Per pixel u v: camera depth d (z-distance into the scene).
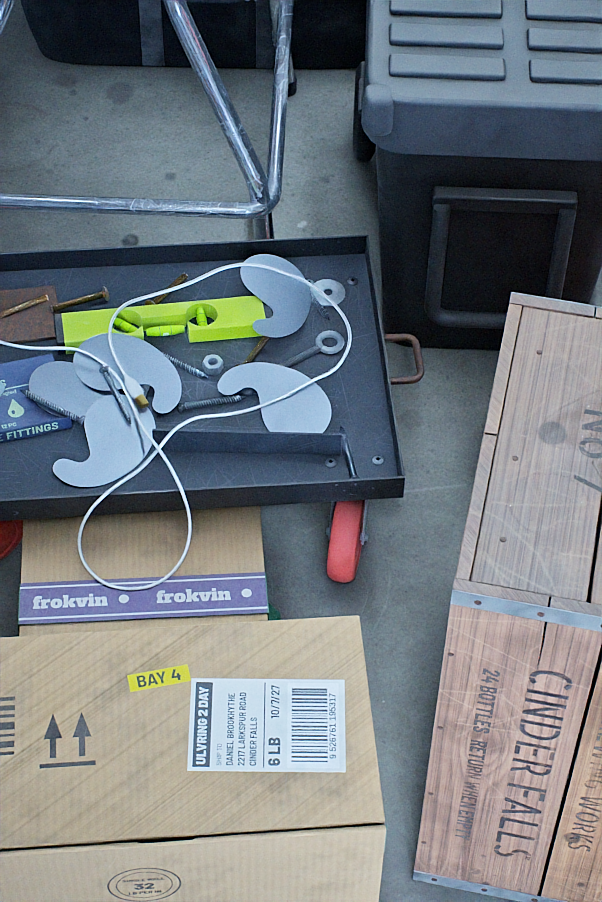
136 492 1.806
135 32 2.415
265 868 1.469
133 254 2.025
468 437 2.074
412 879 1.736
